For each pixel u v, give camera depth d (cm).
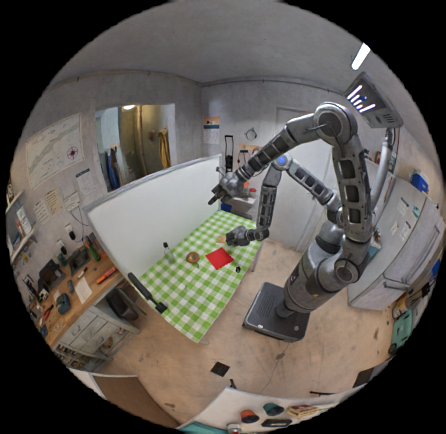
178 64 73.3
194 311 66.7
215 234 124.6
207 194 129.1
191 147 182.2
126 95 70.1
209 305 70.8
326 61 33.3
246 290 154.3
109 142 175.7
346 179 25.0
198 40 37.5
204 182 118.7
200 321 61.7
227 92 135.1
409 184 41.7
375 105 13.9
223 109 151.9
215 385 54.7
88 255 72.4
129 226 66.3
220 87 133.9
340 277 35.6
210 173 122.0
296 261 190.4
